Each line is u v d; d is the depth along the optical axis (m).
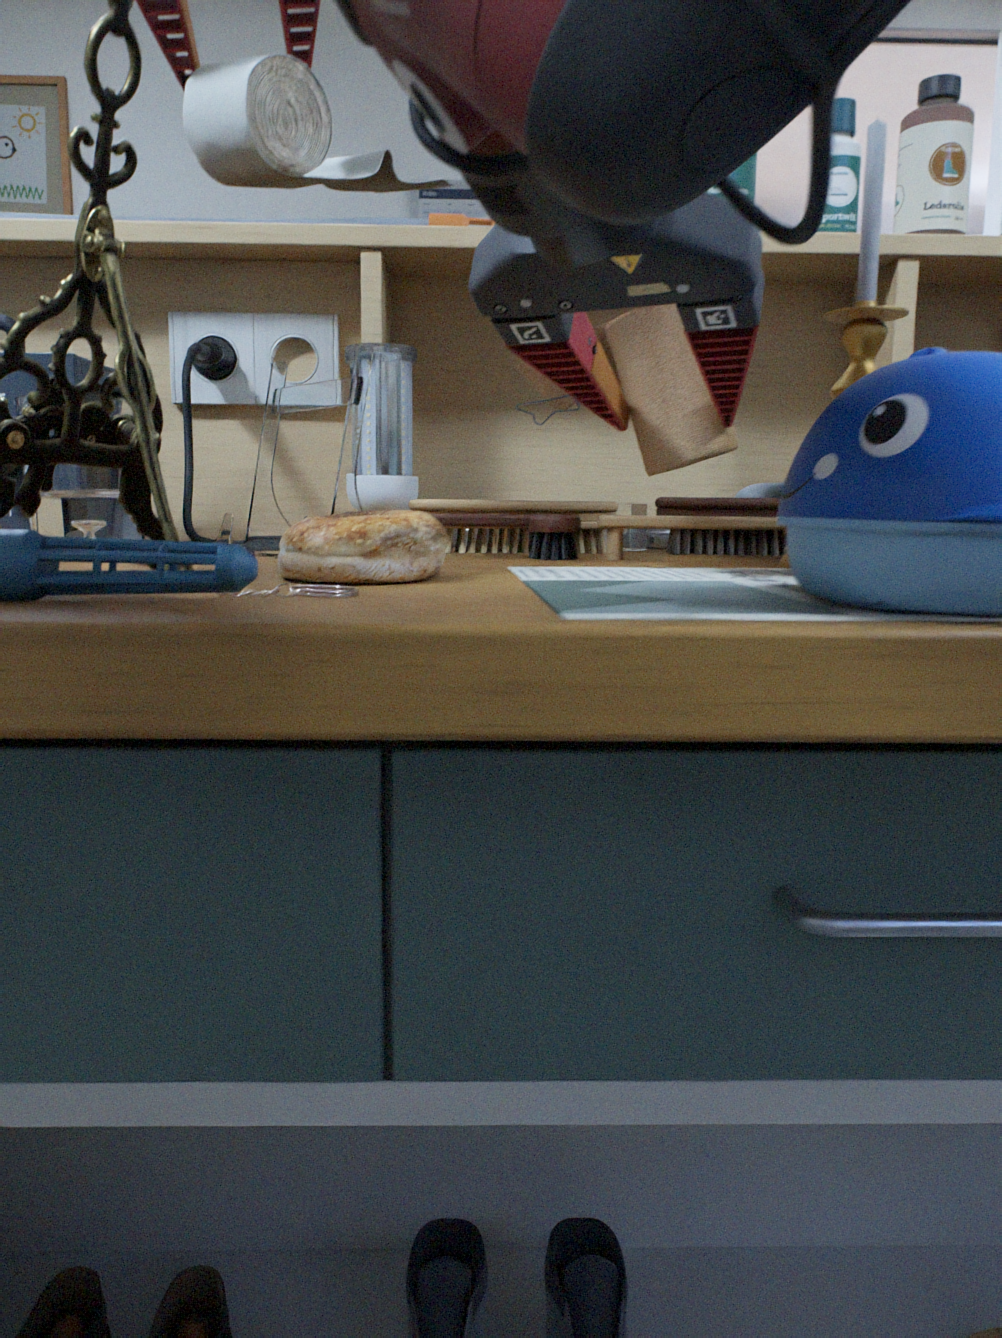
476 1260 0.945
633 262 0.482
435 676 0.340
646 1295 1.072
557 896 0.448
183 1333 0.949
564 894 0.448
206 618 0.349
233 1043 0.455
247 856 0.442
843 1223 1.143
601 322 0.981
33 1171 1.112
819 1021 0.460
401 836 0.442
